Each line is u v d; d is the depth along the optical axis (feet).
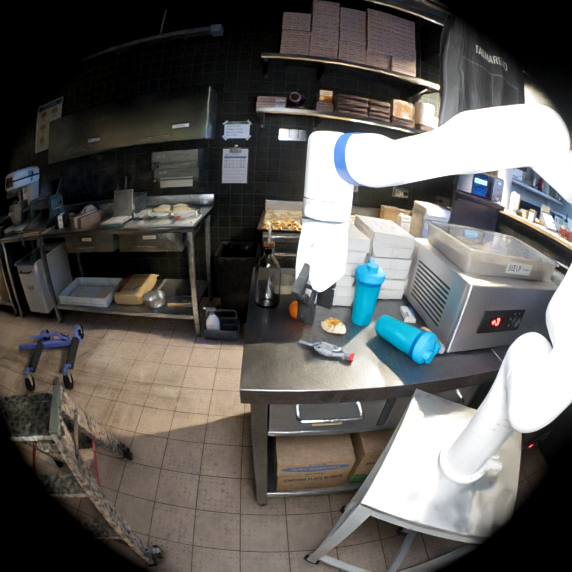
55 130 5.110
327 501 3.615
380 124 6.060
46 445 2.611
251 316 2.988
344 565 2.129
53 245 7.229
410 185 7.936
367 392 2.186
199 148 7.117
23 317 6.662
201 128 5.869
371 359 2.481
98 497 1.842
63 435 1.785
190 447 4.348
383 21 4.586
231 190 7.750
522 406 0.814
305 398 2.159
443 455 1.491
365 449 3.042
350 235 2.944
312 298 1.528
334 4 4.398
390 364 2.423
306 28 4.748
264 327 2.831
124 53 5.264
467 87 1.345
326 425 2.471
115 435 4.166
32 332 6.144
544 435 3.467
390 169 1.054
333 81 6.454
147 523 2.770
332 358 2.477
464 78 1.301
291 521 3.261
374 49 5.011
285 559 2.620
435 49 5.071
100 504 1.800
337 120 7.009
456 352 2.573
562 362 0.670
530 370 0.876
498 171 5.916
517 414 0.832
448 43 1.214
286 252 6.205
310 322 1.619
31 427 1.596
